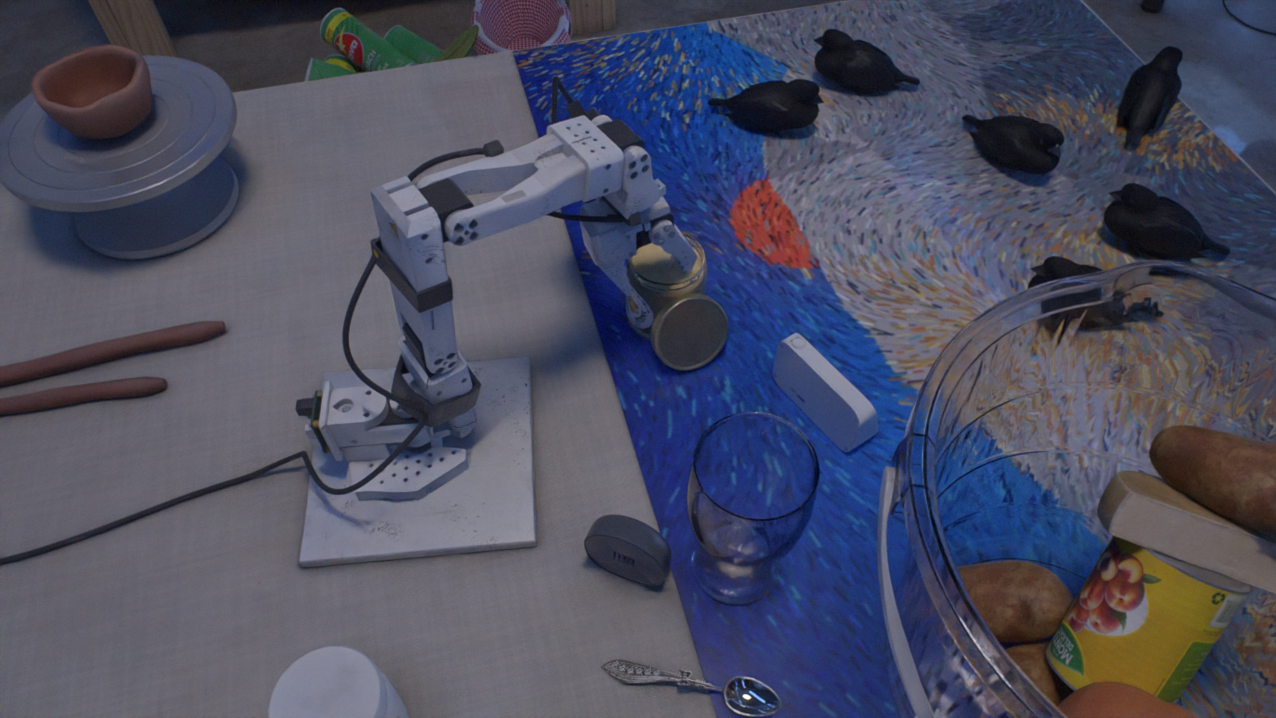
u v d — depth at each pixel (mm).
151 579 694
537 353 828
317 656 576
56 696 640
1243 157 2211
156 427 778
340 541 702
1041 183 964
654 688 645
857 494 736
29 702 637
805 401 773
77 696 640
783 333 838
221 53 2457
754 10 2590
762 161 984
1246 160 2204
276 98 1053
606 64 1089
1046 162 928
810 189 957
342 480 735
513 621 675
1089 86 1067
